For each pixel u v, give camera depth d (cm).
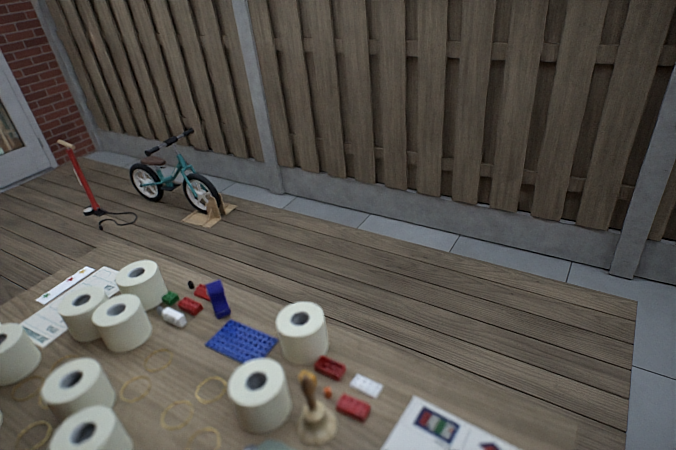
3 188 372.1
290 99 278.9
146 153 273.0
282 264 252.8
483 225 249.7
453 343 194.6
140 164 314.5
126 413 96.8
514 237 243.4
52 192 359.8
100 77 367.3
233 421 92.7
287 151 298.6
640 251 208.5
